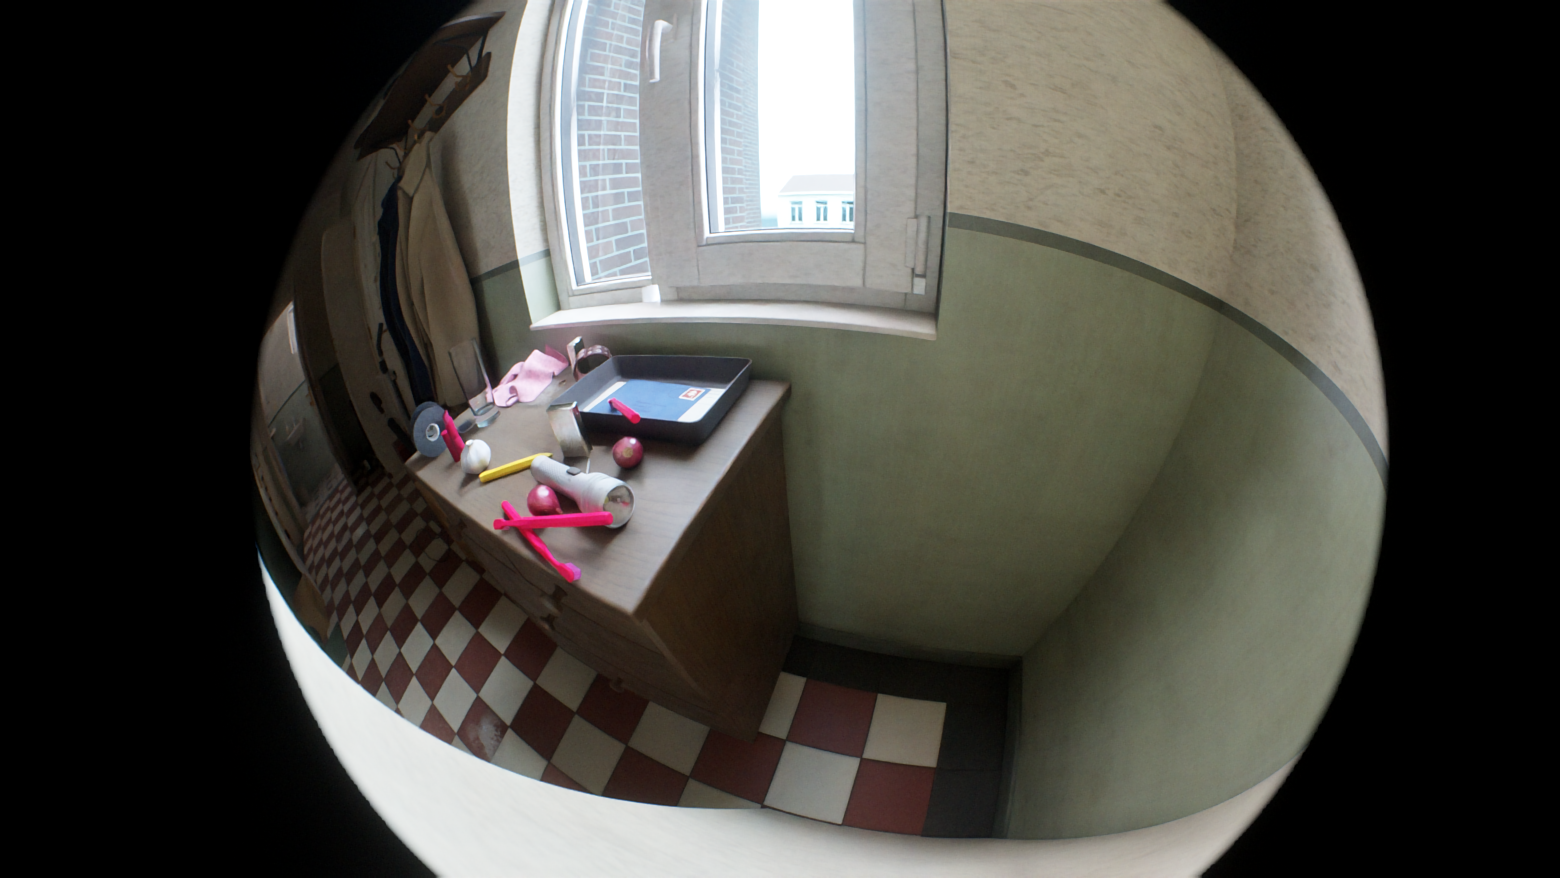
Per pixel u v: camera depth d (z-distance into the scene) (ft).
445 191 1.485
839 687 2.999
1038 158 0.954
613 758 2.221
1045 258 1.192
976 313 1.427
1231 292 0.824
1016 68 0.728
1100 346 1.308
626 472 1.254
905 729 2.627
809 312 1.705
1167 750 0.716
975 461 1.848
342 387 4.455
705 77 1.196
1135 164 0.782
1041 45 0.604
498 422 1.585
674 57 1.072
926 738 2.536
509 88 0.949
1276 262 0.457
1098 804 0.921
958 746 2.432
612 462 1.300
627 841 0.262
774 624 2.403
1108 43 0.435
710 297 2.018
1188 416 1.264
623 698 2.739
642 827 0.363
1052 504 1.856
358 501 4.224
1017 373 1.519
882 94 1.106
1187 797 0.406
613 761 2.197
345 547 3.055
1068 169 0.933
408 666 2.103
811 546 2.596
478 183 1.442
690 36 0.985
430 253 1.533
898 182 1.362
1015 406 1.612
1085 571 2.072
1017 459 1.767
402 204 1.058
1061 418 1.566
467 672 2.447
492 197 1.515
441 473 1.222
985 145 0.997
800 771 2.342
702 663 1.378
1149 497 1.575
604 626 1.271
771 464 1.903
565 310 2.286
